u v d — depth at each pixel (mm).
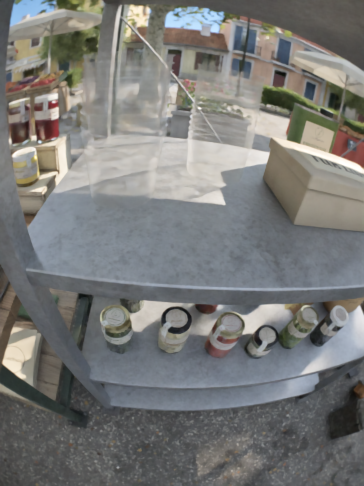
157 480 582
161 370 537
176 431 802
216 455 701
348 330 633
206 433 797
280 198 388
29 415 713
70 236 279
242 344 608
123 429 781
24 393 381
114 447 699
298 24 277
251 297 256
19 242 216
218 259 276
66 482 477
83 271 242
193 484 570
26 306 276
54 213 309
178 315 518
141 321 640
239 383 518
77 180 381
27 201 522
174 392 827
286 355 579
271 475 569
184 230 309
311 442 682
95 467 591
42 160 562
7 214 188
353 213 335
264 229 329
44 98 464
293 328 549
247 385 523
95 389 556
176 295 251
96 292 251
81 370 438
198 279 251
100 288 246
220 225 324
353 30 166
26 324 853
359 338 602
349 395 861
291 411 858
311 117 428
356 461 464
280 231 330
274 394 817
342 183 294
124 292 249
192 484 570
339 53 344
